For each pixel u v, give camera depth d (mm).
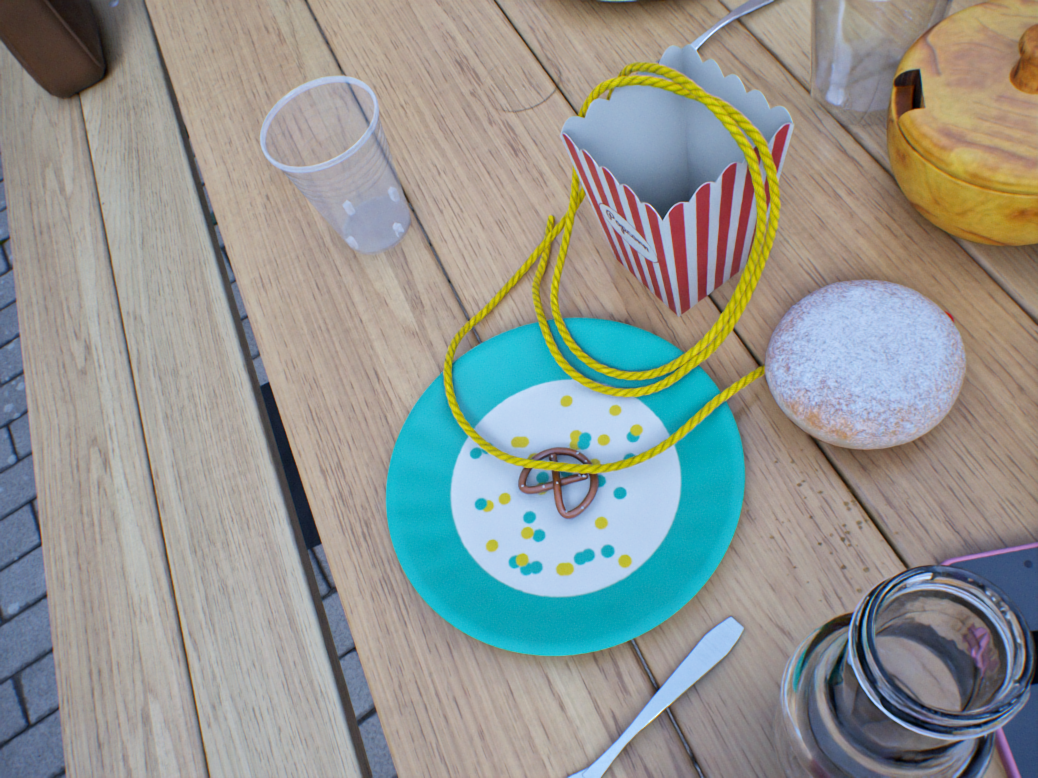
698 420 418
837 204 481
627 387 454
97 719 752
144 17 1250
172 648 767
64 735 752
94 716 754
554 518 431
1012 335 422
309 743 700
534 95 577
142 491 855
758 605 390
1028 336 420
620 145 444
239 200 594
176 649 766
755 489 415
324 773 686
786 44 547
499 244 523
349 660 1217
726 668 380
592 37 590
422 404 462
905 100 416
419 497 444
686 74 435
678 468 428
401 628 423
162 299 974
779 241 479
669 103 445
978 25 412
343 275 540
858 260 462
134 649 775
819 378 391
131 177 1087
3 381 1629
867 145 497
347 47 646
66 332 984
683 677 377
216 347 922
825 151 500
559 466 429
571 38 595
